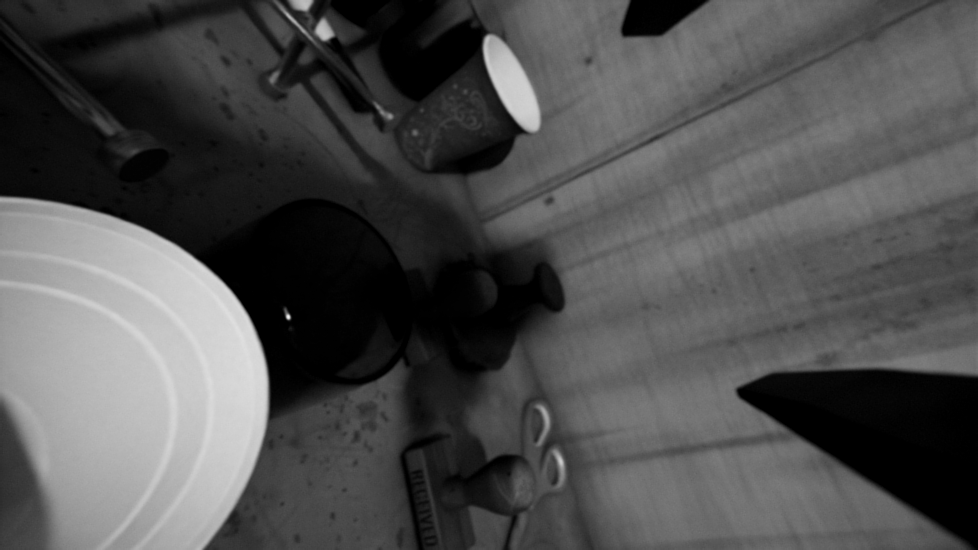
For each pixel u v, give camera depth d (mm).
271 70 316
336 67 289
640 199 435
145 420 138
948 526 57
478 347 388
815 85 376
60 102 160
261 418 125
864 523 379
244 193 277
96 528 124
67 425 151
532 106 428
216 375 132
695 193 415
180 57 277
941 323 353
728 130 401
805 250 383
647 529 450
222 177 270
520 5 476
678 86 417
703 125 409
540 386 489
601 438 464
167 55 271
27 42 161
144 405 139
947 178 347
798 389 80
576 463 477
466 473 352
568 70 458
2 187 194
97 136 160
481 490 277
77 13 241
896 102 356
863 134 365
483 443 380
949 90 345
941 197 349
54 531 133
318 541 245
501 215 498
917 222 355
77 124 223
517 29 479
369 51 440
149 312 131
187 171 255
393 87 453
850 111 367
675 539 440
